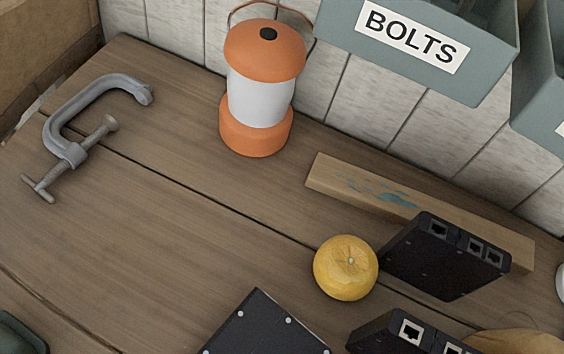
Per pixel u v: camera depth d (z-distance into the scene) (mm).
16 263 354
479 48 216
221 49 499
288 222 432
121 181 423
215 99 507
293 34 377
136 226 400
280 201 444
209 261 394
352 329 383
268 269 400
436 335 285
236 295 381
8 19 380
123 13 520
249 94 386
